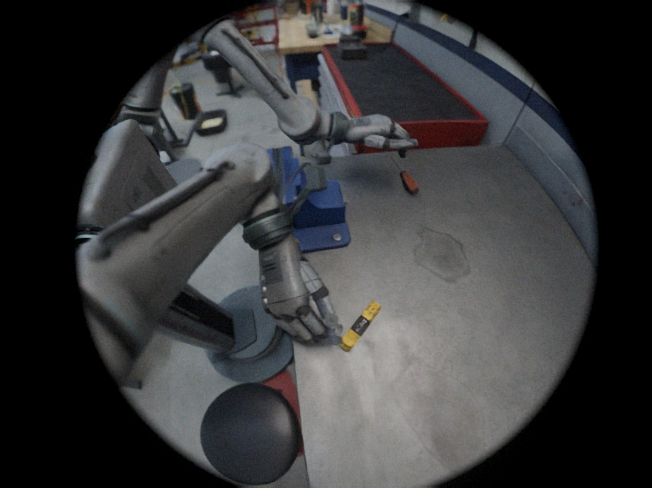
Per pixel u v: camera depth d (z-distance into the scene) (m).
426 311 0.405
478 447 0.285
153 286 0.120
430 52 0.997
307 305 0.261
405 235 0.495
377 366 0.357
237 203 0.218
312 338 0.280
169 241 0.132
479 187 0.579
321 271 0.448
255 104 2.673
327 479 0.271
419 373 0.350
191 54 4.258
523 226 0.509
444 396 0.330
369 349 0.371
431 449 0.290
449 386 0.338
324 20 1.844
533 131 0.593
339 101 0.885
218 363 1.106
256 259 1.490
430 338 0.379
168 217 0.140
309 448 0.295
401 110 0.771
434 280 0.437
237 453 0.639
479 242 0.484
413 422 0.312
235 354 1.049
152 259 0.119
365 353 0.368
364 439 0.301
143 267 0.113
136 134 0.358
